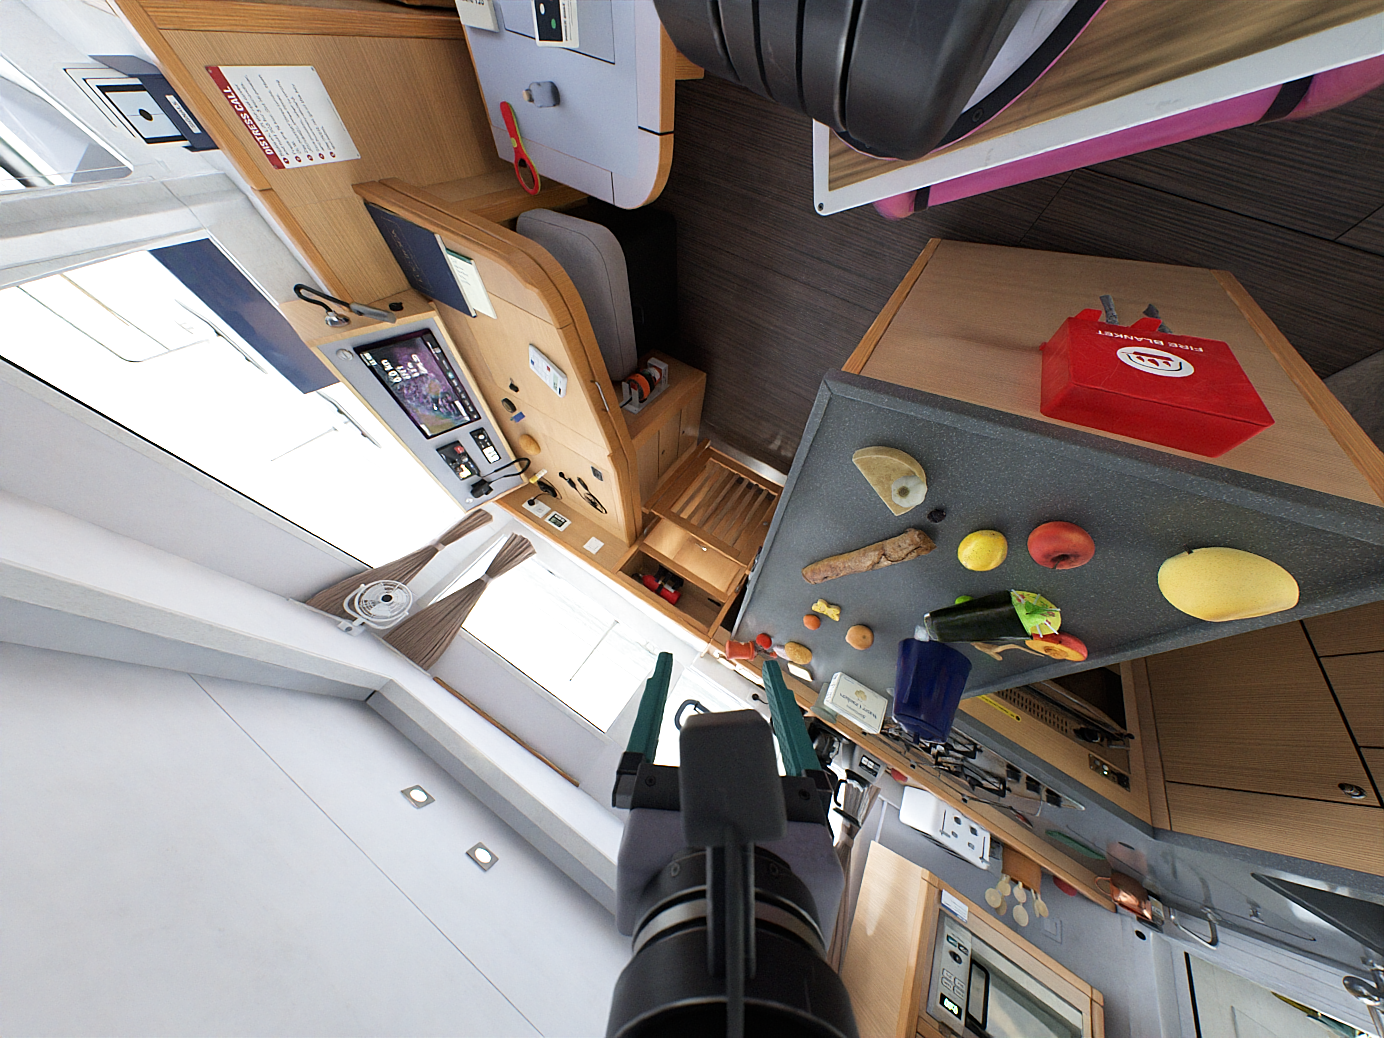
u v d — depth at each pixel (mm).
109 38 713
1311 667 828
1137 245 777
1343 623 820
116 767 601
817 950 95
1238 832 794
